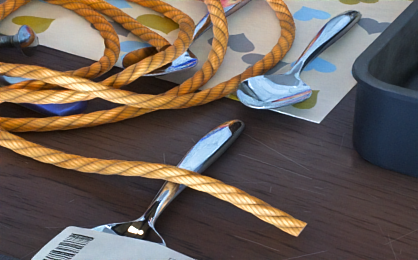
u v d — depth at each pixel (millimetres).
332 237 400
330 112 482
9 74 463
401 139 421
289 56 527
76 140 449
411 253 394
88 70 478
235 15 565
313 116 477
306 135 463
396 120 414
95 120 455
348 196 424
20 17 548
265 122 471
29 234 392
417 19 470
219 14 528
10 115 464
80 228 387
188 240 393
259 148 452
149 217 395
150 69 473
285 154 449
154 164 408
